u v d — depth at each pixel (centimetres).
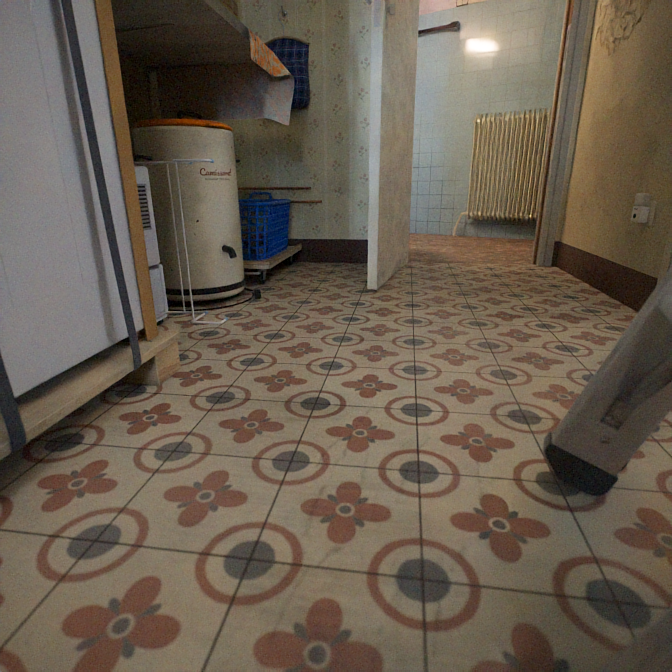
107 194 79.8
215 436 78.7
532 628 44.4
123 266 89.8
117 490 65.0
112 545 55.0
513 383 98.6
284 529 57.4
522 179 330.8
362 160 233.2
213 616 45.9
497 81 330.9
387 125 170.9
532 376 102.1
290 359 113.1
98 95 80.6
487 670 40.6
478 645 42.8
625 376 56.9
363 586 49.1
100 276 83.0
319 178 239.3
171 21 125.2
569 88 209.0
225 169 153.8
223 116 176.2
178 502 62.4
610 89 179.5
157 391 96.1
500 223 356.5
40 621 45.5
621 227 165.5
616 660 28.6
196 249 154.0
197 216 151.0
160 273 137.3
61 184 72.9
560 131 215.7
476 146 343.2
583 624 44.7
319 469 69.4
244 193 247.8
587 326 137.1
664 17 142.8
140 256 94.4
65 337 75.1
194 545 54.9
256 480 66.9
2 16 61.2
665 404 56.0
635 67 160.1
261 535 56.4
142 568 51.7
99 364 86.2
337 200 241.5
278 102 171.9
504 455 72.6
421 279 206.3
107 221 79.9
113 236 81.5
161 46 147.6
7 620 45.6
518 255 272.3
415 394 93.8
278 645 42.9
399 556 53.1
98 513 60.4
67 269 74.9
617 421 58.5
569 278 205.9
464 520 58.6
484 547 54.3
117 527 57.9
